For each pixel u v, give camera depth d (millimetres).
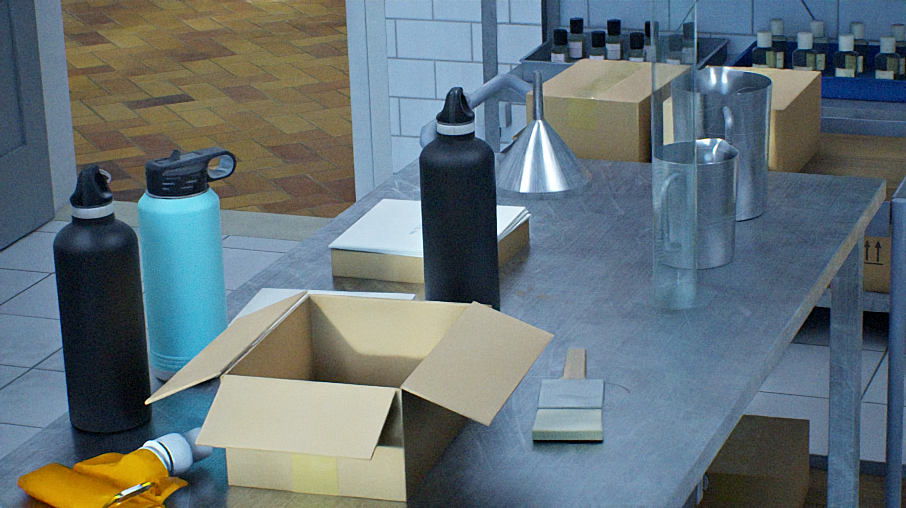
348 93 7327
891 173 3514
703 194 2828
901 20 5113
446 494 2237
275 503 2232
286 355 2405
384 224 2938
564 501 2211
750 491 3628
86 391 2407
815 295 2800
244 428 2181
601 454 2317
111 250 2361
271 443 2161
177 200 2489
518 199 3182
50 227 6050
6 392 4909
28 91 5926
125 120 7105
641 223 3055
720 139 2921
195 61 7844
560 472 2278
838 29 5174
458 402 2189
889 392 3384
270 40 8113
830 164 3574
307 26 8312
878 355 4922
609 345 2616
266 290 2838
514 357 2316
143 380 2429
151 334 2552
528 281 2844
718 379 2502
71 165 6253
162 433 2415
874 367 4856
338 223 3107
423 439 2266
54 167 6146
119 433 2419
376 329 2452
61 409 4802
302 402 2194
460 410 2175
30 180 5970
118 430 2421
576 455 2317
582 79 3635
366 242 2869
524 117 5522
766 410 4650
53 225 6067
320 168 6497
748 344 2602
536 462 2304
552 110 3550
